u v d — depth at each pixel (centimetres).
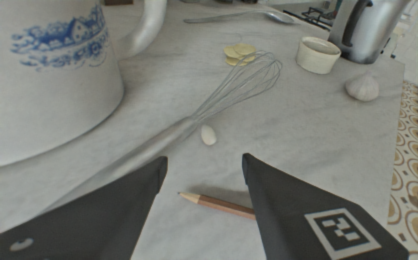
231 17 51.0
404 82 285.8
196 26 40.7
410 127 193.4
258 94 26.3
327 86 34.0
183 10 46.4
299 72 35.6
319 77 36.0
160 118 19.9
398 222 111.2
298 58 37.5
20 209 12.0
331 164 20.6
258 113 24.1
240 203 15.3
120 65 24.9
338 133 24.8
